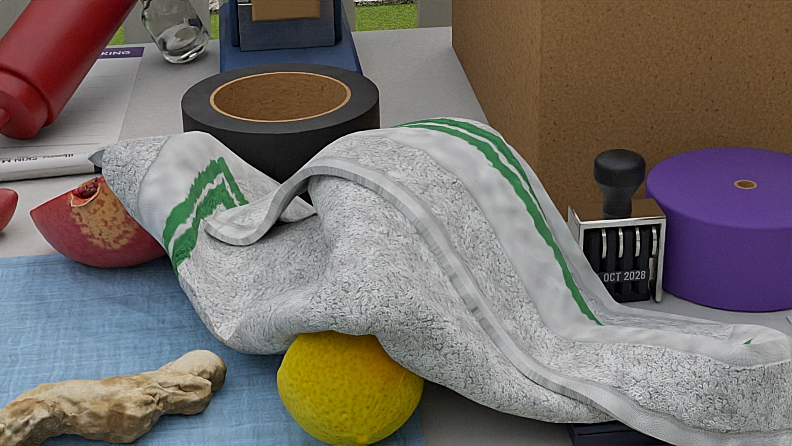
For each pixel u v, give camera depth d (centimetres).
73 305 69.5
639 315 66.8
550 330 60.6
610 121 74.7
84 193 68.6
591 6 71.9
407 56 101.8
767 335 59.5
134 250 70.3
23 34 87.6
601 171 65.7
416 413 60.5
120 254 70.4
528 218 62.3
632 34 72.8
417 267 56.6
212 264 65.8
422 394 62.0
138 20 113.5
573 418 56.5
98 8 90.5
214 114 79.2
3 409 56.6
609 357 58.2
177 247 64.5
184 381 59.7
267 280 64.1
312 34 94.3
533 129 75.8
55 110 87.7
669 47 73.3
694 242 67.4
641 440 57.9
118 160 67.5
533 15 73.8
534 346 59.2
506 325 58.9
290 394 56.0
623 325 65.0
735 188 69.7
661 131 75.3
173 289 70.8
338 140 65.3
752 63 74.3
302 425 56.3
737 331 61.6
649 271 68.0
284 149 76.9
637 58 73.4
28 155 86.8
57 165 83.2
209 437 59.2
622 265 67.8
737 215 67.0
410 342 54.5
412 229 58.5
